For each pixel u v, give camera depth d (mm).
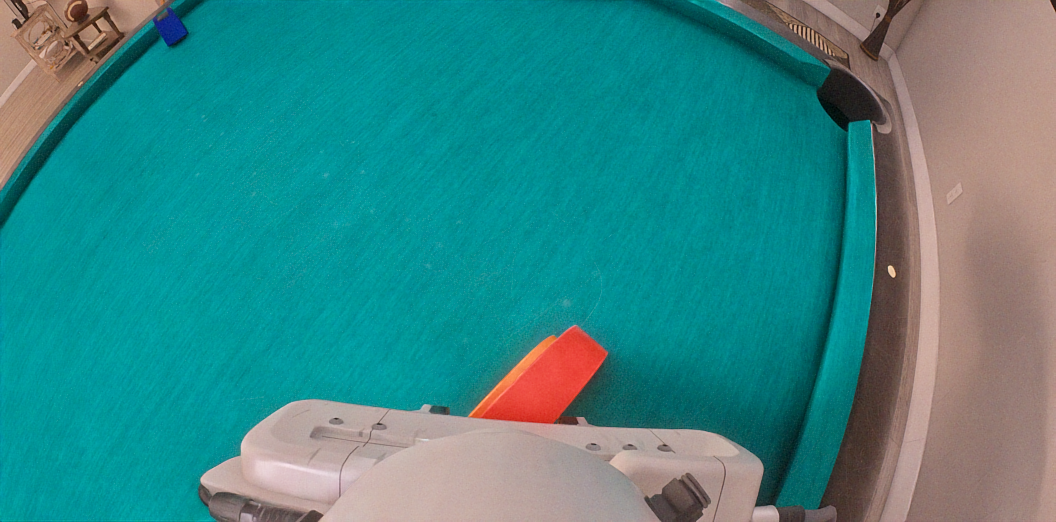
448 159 392
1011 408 295
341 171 405
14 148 2186
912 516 576
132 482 324
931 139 899
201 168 444
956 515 391
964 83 541
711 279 317
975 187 572
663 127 377
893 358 225
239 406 336
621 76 409
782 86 386
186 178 443
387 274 358
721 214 336
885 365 225
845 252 267
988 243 498
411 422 170
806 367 277
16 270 467
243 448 131
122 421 347
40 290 435
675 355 302
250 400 336
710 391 288
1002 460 279
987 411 400
